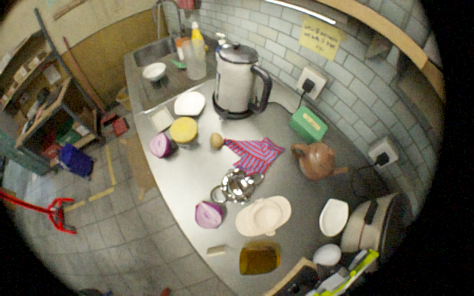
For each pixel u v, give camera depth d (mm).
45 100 766
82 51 990
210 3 612
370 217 97
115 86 1558
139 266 495
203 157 392
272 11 371
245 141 404
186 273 512
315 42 304
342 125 326
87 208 772
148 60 1066
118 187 997
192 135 359
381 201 105
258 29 471
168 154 401
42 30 463
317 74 331
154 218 843
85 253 391
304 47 348
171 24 1297
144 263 528
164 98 558
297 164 350
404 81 85
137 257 558
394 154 129
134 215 837
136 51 949
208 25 748
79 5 659
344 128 321
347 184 263
